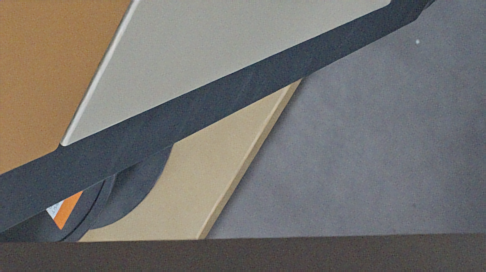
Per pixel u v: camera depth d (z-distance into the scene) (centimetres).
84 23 28.7
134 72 34.0
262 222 82.6
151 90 36.3
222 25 38.1
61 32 27.9
